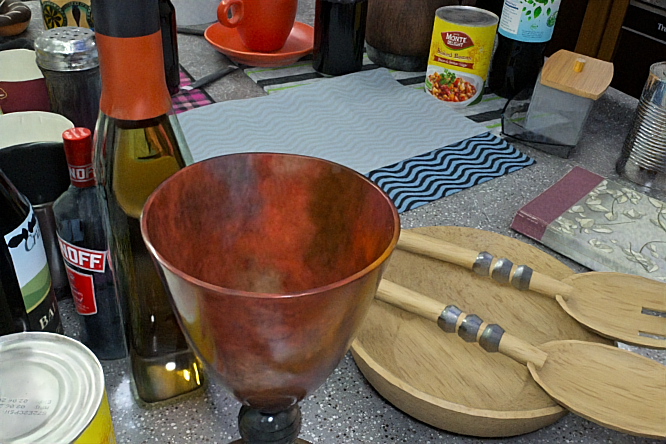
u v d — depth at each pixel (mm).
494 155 686
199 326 213
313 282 281
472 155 680
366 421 389
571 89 651
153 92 288
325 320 208
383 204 244
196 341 224
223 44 876
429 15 816
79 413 262
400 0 812
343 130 701
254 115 714
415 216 581
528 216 559
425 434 384
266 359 216
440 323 374
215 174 260
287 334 207
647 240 536
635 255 519
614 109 771
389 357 422
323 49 803
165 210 240
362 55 824
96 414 262
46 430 254
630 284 415
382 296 390
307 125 708
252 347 211
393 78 830
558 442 386
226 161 261
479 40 732
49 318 350
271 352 213
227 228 270
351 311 215
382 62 870
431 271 478
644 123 631
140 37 272
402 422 391
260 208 273
